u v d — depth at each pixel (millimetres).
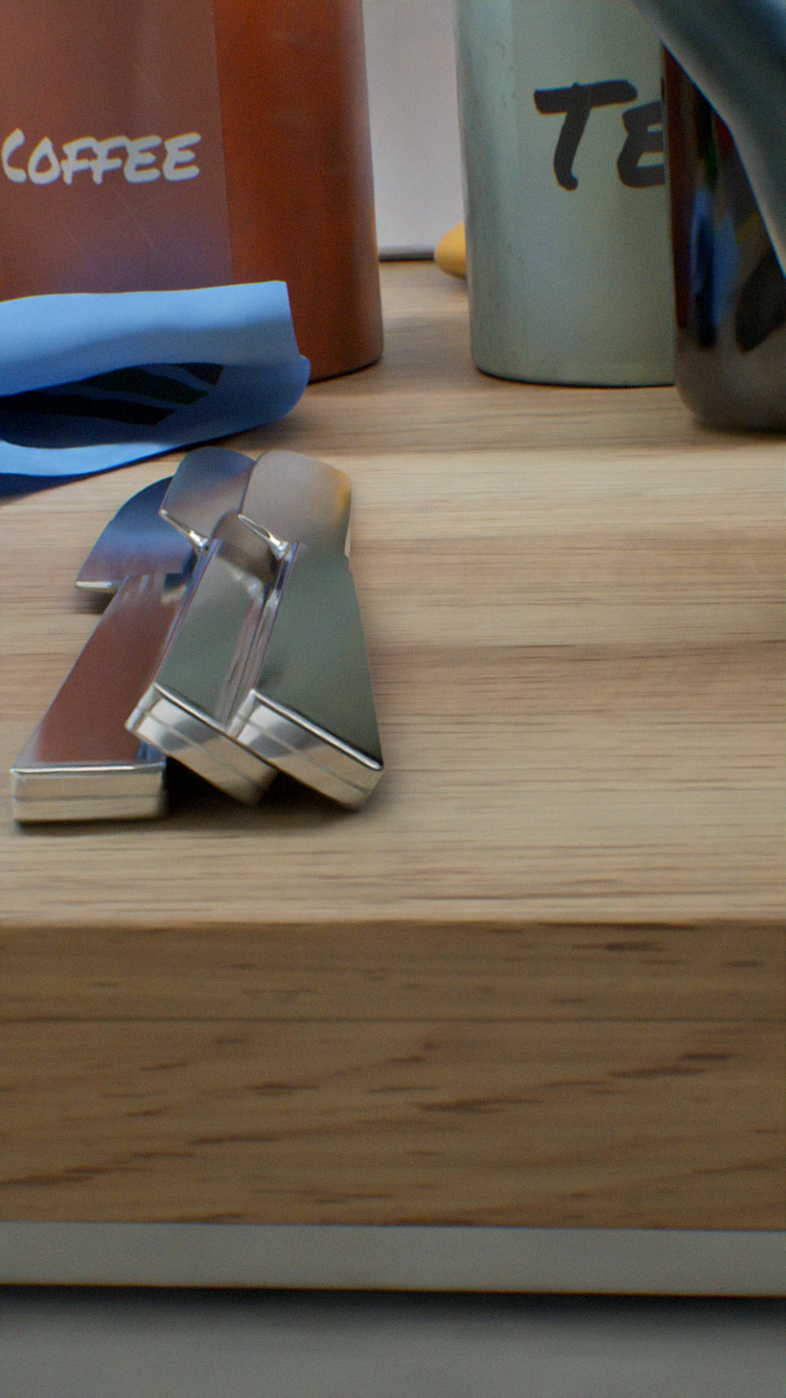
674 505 667
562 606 592
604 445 732
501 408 783
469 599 601
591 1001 430
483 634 576
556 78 785
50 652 583
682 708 522
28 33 810
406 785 491
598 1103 433
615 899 435
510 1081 435
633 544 636
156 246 812
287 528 617
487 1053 434
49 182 817
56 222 818
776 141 559
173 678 490
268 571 601
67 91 808
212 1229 522
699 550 627
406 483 705
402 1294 528
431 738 515
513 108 795
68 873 461
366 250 843
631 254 789
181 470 655
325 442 756
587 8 778
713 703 524
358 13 836
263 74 809
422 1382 520
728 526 646
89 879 457
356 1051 437
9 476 740
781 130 558
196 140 806
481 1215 440
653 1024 429
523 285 804
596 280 793
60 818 481
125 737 495
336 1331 522
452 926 431
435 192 1028
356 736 486
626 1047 431
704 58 558
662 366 794
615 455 720
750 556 620
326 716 486
